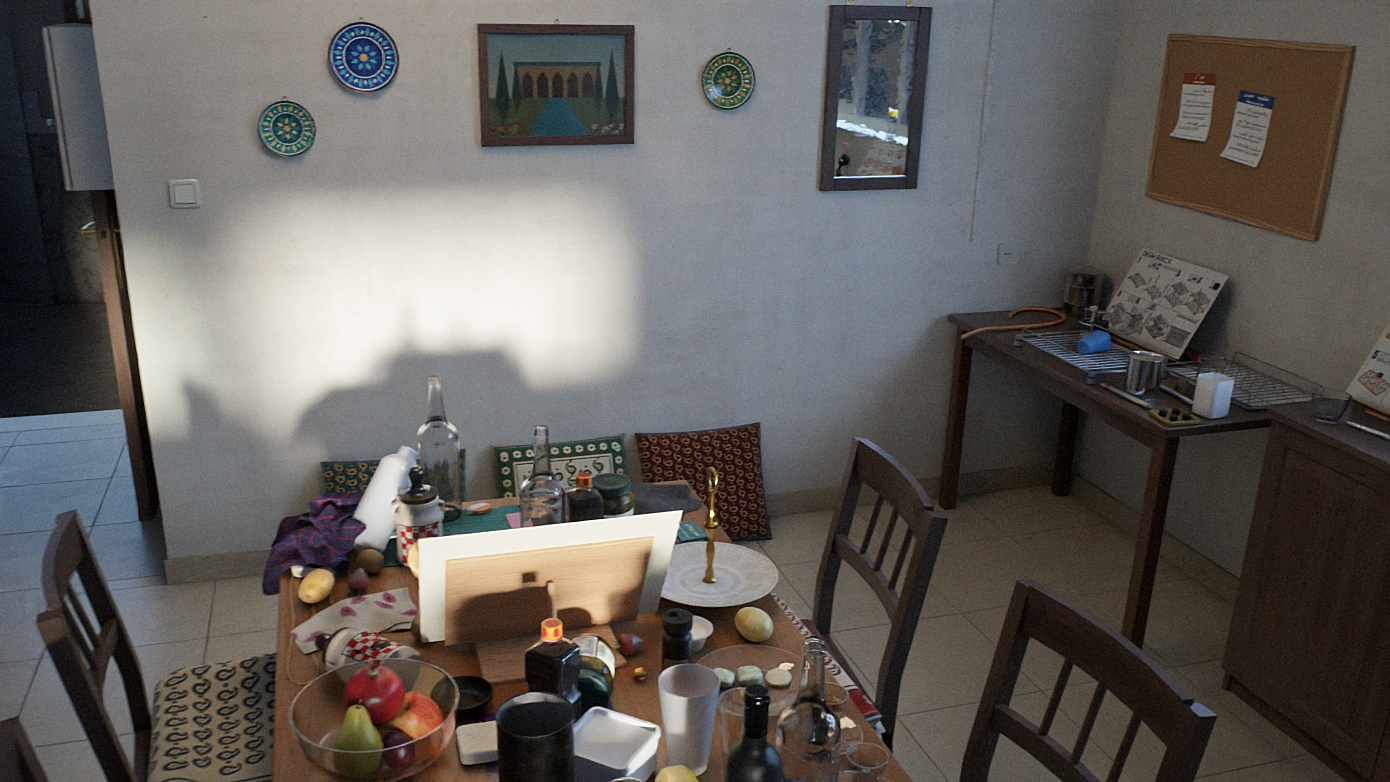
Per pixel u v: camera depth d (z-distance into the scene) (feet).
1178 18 12.416
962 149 13.294
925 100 12.959
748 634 6.679
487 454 12.820
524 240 12.151
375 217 11.627
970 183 13.469
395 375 12.222
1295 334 11.248
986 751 6.687
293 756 5.656
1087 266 13.867
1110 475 14.210
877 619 11.875
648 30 11.809
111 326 12.772
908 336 13.904
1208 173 12.138
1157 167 12.884
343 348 11.967
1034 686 10.774
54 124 10.971
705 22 11.952
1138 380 10.930
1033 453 15.037
